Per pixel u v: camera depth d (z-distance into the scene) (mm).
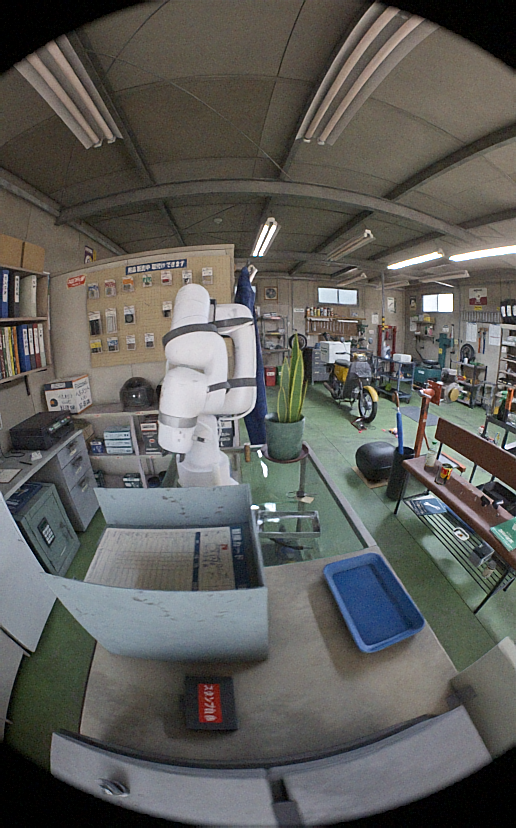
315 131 828
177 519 353
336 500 628
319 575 397
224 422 1899
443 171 1050
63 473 1359
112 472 2188
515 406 3291
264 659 245
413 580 1129
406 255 3656
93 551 1364
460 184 1205
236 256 3799
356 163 1375
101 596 176
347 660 231
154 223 2295
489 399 3675
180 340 481
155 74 370
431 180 1232
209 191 1640
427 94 404
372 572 380
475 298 3942
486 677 92
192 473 624
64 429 1492
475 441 1255
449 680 144
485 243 1984
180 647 215
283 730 135
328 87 460
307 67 442
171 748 92
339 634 277
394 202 1780
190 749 97
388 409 4221
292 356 799
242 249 4004
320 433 3336
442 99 388
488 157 690
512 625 561
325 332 6056
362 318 6226
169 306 1808
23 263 1023
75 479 1496
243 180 1639
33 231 1214
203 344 495
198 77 501
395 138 935
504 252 1521
